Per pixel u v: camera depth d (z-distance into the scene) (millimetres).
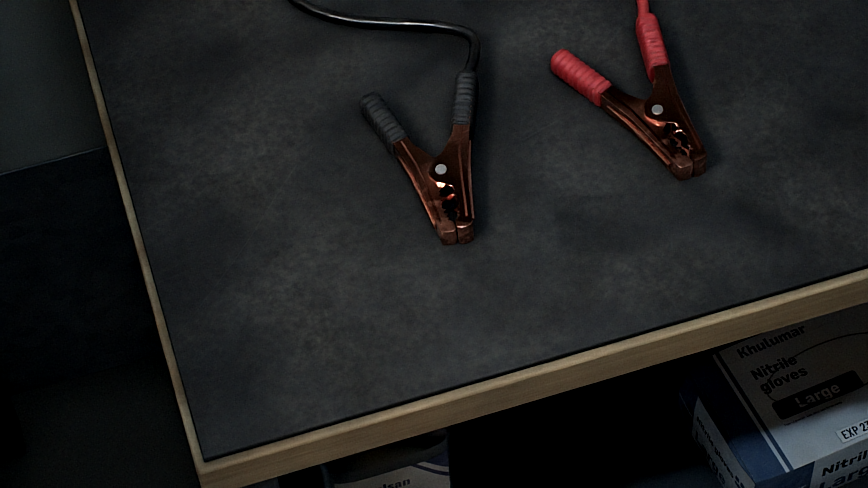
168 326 1008
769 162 1058
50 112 1469
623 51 1116
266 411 971
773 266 1013
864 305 1467
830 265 1012
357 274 1023
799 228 1028
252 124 1094
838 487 1438
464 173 1042
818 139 1067
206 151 1083
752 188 1047
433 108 1095
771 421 1405
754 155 1062
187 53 1132
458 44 1126
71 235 1583
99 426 1701
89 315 1672
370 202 1054
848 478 1432
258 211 1054
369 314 1006
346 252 1033
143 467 1672
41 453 1686
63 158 1510
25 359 1692
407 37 1132
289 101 1104
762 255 1018
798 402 1415
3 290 1610
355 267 1026
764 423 1405
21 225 1555
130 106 1108
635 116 1066
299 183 1065
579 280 1014
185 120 1099
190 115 1101
